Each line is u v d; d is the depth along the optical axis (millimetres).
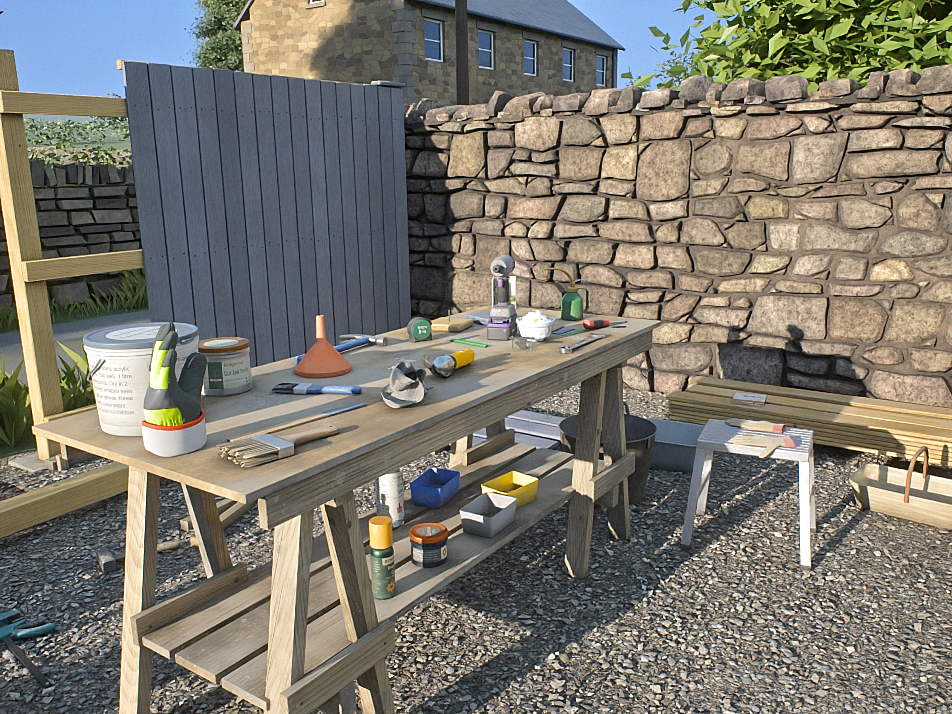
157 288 4102
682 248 4583
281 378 2122
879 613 2443
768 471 3568
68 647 2342
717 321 4551
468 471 2839
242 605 1993
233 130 4366
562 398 4733
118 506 3328
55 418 3768
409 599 2007
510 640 2337
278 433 1680
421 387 1854
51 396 3778
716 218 4481
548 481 2737
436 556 2159
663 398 4709
